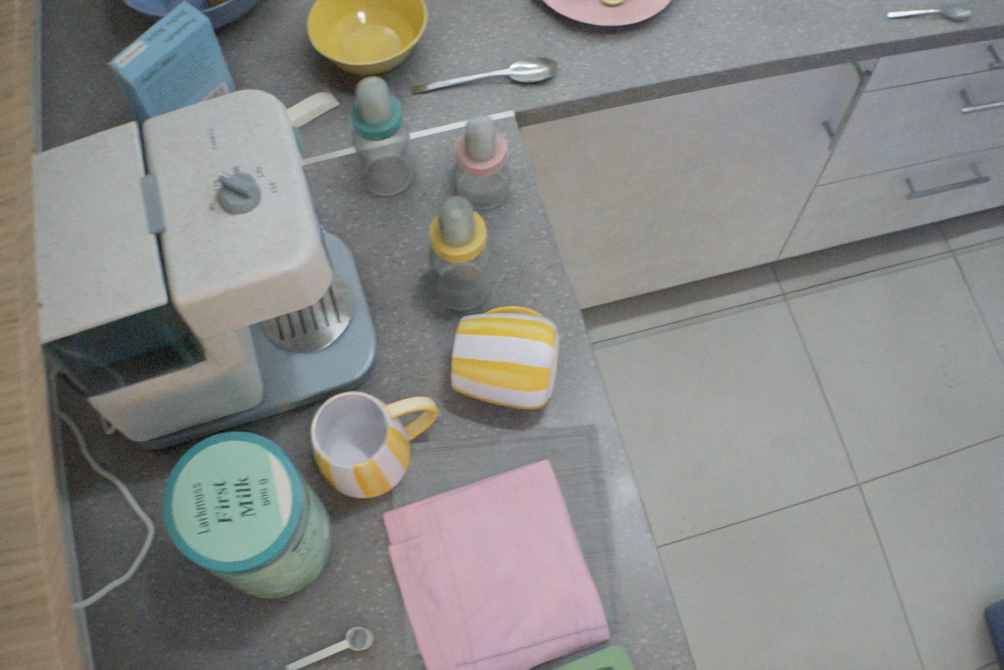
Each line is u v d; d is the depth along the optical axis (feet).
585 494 3.372
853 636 6.057
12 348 1.584
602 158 4.746
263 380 3.419
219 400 3.176
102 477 3.374
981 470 6.485
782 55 4.118
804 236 6.284
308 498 2.909
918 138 5.416
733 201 5.548
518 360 3.228
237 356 2.935
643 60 4.090
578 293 6.138
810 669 5.979
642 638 3.187
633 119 4.498
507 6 4.199
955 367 6.782
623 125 4.523
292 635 3.178
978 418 6.633
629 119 4.489
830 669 5.977
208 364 2.966
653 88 4.074
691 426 6.604
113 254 2.580
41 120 3.975
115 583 3.173
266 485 2.806
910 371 6.768
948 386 6.725
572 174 4.809
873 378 6.745
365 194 3.823
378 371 3.541
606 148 4.671
